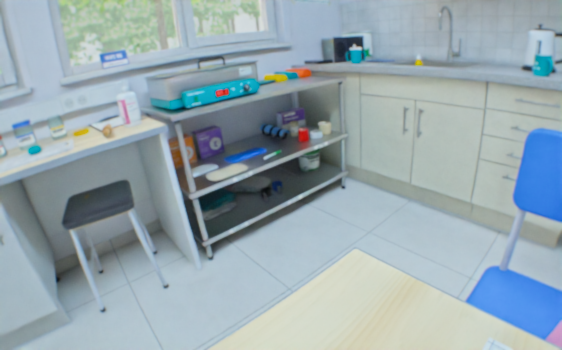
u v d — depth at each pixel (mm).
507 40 1544
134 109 1217
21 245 960
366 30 2298
